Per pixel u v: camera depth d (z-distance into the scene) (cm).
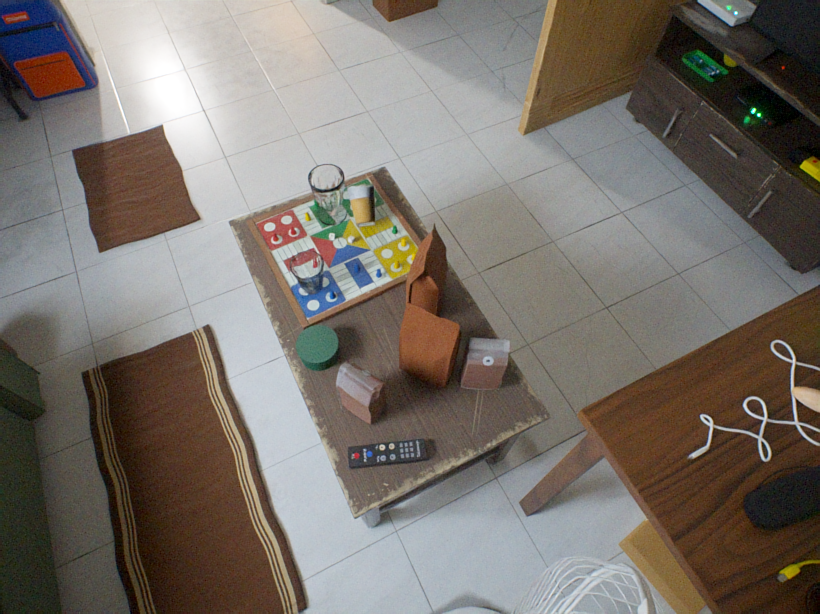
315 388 124.2
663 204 210.0
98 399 165.4
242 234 147.4
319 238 145.4
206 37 264.0
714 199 211.6
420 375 122.0
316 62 254.5
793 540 77.5
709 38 183.8
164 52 257.5
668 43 207.3
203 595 138.5
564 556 144.6
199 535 145.8
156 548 144.2
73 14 273.3
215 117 233.9
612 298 187.3
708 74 200.4
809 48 165.0
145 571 141.0
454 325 104.9
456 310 135.4
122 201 207.7
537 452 159.1
